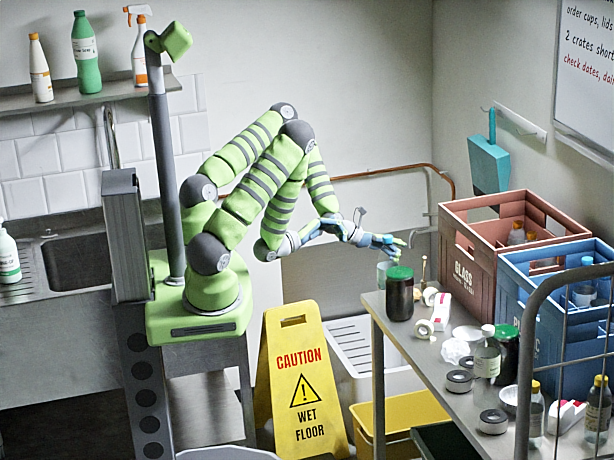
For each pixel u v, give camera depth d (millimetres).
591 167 3228
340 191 4424
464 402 2968
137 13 3784
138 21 3799
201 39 4012
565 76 3253
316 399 4262
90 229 4192
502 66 3672
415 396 4259
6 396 3831
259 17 4022
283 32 4068
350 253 4564
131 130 4105
